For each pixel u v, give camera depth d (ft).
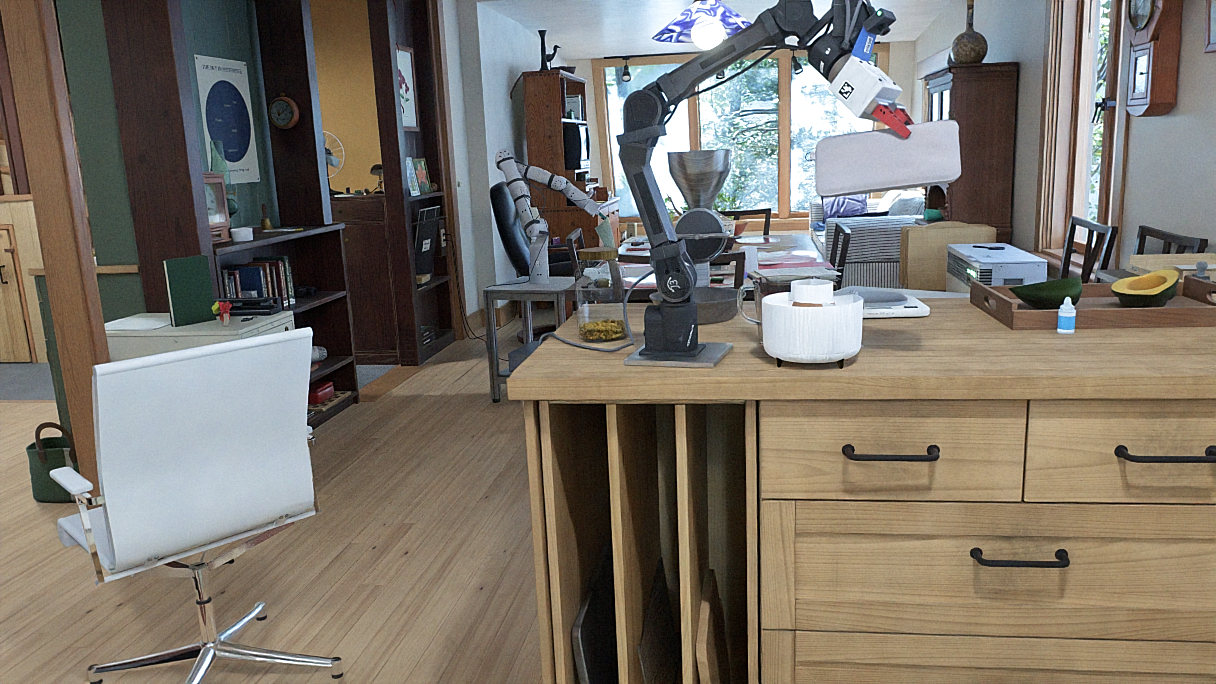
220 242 12.562
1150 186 11.634
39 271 11.927
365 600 8.822
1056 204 15.947
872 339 5.413
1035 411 4.572
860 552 4.893
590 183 23.851
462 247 21.079
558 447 5.255
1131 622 4.738
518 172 15.576
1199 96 10.290
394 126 17.477
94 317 10.123
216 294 11.706
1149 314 5.379
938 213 20.044
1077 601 4.778
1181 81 10.725
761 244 15.329
